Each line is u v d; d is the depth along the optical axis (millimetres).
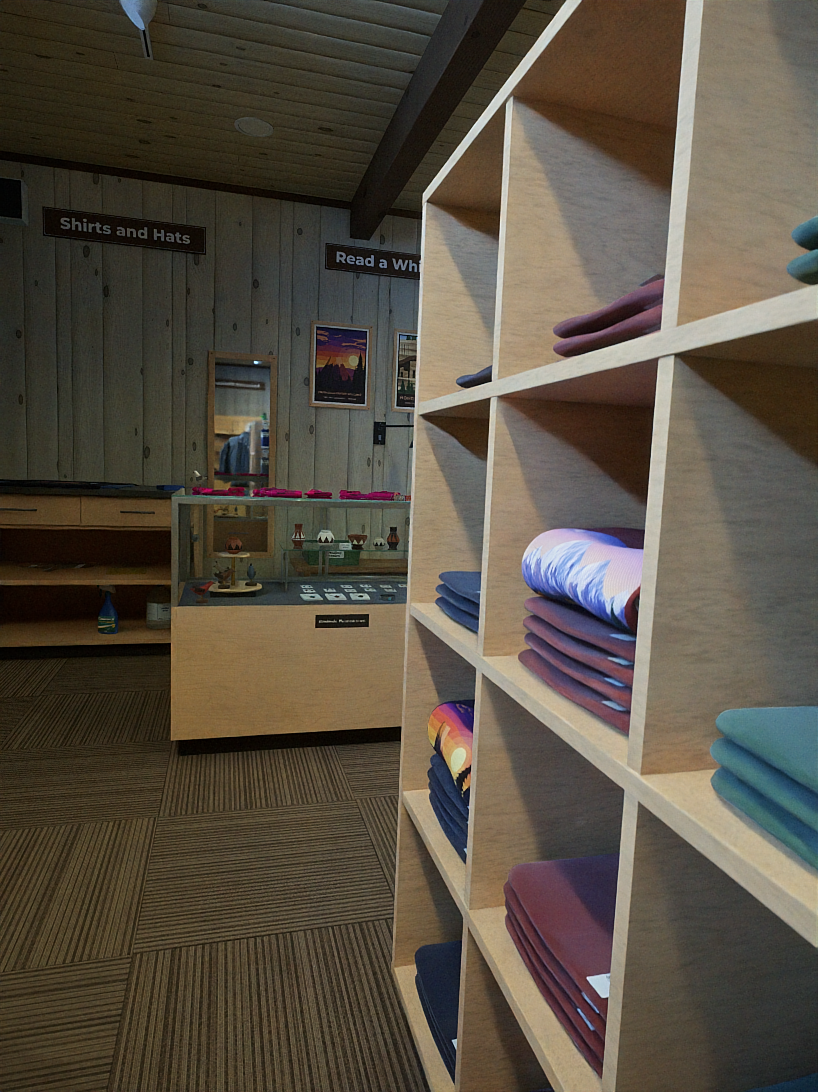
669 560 541
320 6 2533
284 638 2493
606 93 811
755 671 576
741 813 502
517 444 876
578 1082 678
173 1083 1185
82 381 4111
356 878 1796
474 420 1229
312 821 2074
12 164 3889
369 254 4455
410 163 3304
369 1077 1212
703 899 589
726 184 516
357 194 4174
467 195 1127
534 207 846
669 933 584
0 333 3970
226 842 1940
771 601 572
